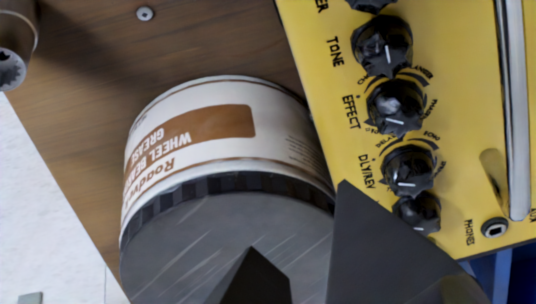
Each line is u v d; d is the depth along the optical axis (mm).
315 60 243
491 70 246
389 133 247
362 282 89
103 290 660
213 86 396
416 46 238
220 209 345
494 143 270
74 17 375
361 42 228
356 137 264
